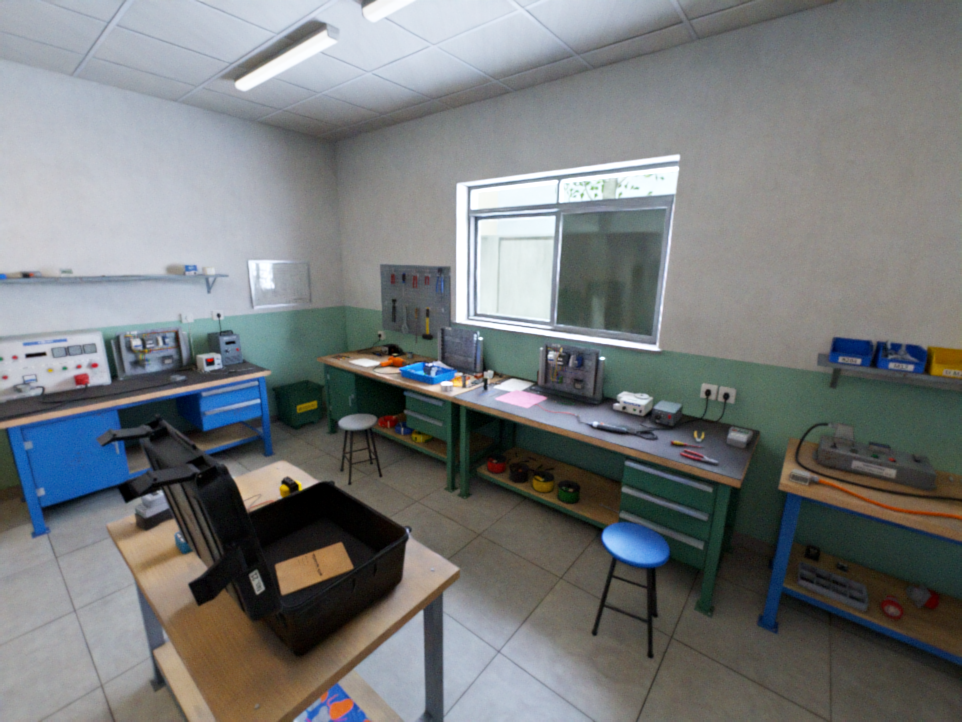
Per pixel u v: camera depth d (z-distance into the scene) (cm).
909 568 219.4
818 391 230.5
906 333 205.0
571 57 259.9
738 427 253.8
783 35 214.4
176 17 222.6
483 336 374.1
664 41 239.7
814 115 212.2
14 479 308.3
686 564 252.0
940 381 183.2
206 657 108.5
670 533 219.1
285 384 458.6
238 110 365.1
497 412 278.1
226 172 382.8
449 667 186.6
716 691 177.9
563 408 281.7
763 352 243.4
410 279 418.2
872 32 194.8
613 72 268.3
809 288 225.3
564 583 235.8
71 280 296.4
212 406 337.9
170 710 167.3
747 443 231.7
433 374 349.6
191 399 342.1
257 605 94.6
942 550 210.3
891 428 214.4
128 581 232.7
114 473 295.3
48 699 170.8
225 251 392.4
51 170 298.2
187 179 360.9
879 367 196.1
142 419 363.0
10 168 283.4
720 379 260.1
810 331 228.2
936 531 161.6
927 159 190.9
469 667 186.7
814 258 221.9
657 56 251.3
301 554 139.2
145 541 151.8
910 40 188.0
